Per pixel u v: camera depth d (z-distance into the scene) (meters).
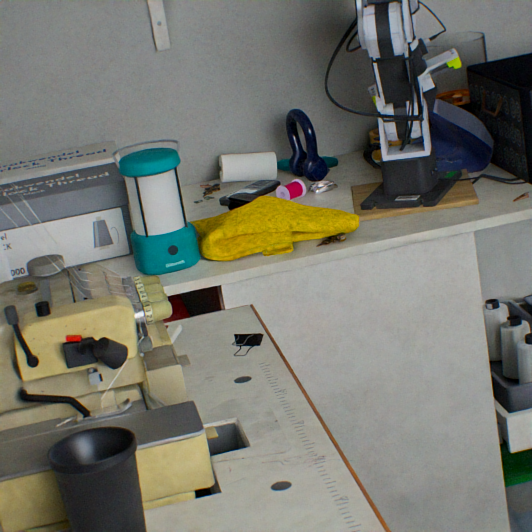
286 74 2.788
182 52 2.737
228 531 1.402
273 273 2.257
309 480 1.479
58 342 1.497
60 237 2.385
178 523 1.434
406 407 2.389
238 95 2.781
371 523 1.373
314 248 2.293
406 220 2.359
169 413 1.522
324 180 2.681
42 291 1.605
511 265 2.962
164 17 2.701
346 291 2.312
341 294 2.312
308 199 2.573
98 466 1.330
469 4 2.823
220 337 1.917
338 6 2.772
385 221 2.372
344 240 2.307
